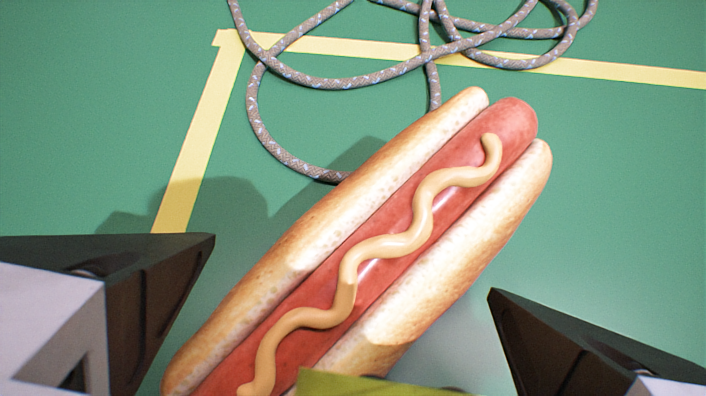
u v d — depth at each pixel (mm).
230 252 199
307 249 121
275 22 290
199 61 268
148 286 82
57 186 216
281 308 117
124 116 242
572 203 218
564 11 291
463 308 188
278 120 243
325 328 114
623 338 101
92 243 89
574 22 278
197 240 114
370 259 117
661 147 240
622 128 247
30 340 50
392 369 173
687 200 221
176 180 219
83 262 75
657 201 220
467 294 191
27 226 203
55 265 70
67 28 283
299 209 212
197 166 224
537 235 208
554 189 223
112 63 265
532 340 106
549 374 96
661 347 180
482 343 180
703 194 223
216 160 227
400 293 116
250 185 219
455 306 188
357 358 114
